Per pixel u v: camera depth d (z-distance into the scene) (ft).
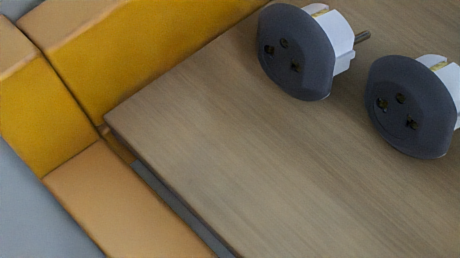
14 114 1.646
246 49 1.750
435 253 1.456
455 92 1.470
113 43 1.680
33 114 1.671
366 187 1.543
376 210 1.517
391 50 1.678
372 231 1.499
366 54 1.685
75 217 1.718
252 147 1.633
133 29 1.686
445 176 1.523
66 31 1.623
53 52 1.617
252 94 1.693
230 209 1.577
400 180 1.536
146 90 1.750
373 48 1.689
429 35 1.677
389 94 1.485
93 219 1.704
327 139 1.608
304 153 1.603
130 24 1.674
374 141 1.586
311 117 1.639
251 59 1.735
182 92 1.729
